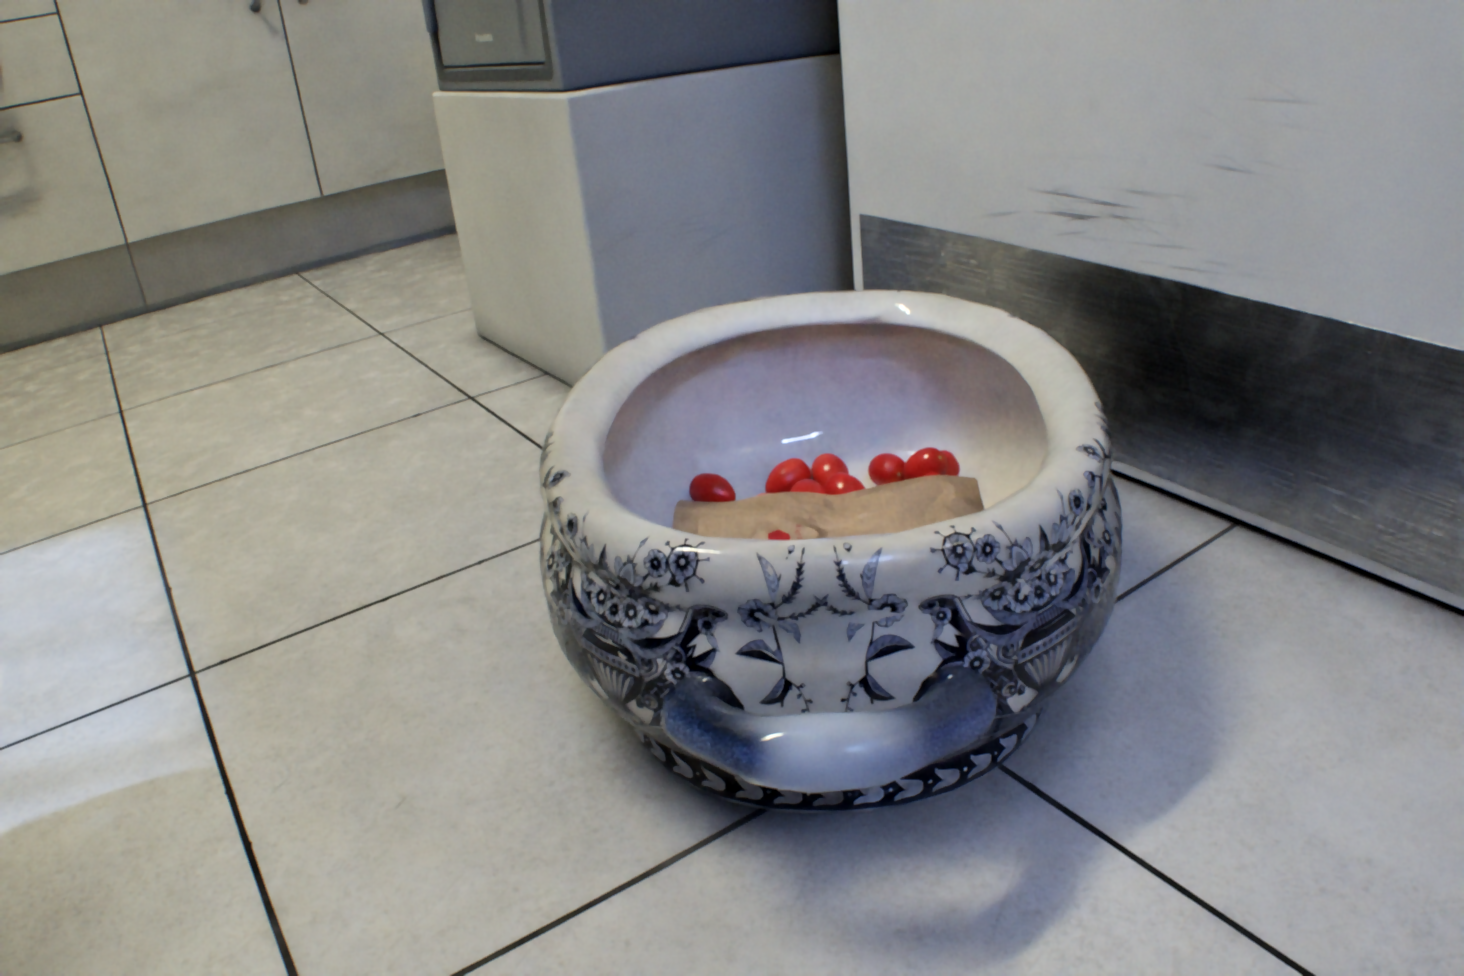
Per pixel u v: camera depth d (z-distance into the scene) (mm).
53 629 853
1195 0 698
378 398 1306
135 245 1870
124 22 1672
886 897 534
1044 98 845
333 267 2068
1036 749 625
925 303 834
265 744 690
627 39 1049
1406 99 602
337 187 2004
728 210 1175
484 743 677
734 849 576
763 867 562
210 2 1742
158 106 1755
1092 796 584
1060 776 602
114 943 534
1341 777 570
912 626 503
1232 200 735
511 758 661
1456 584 682
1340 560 774
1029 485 545
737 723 471
